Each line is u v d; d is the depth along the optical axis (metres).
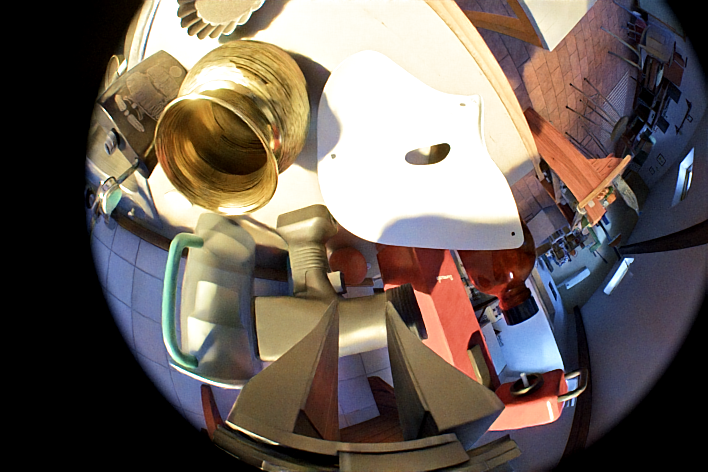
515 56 1.010
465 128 0.156
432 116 0.163
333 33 0.117
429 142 0.158
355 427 0.193
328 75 0.144
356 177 0.143
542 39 0.189
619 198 3.387
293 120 0.101
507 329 2.140
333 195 0.131
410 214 0.157
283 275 0.396
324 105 0.129
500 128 0.247
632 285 1.435
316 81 0.144
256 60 0.069
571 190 1.005
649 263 1.212
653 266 1.039
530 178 2.362
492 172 0.144
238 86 0.067
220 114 0.117
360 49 0.135
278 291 0.366
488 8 0.740
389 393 0.284
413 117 0.166
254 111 0.076
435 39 0.142
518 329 2.029
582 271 3.607
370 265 0.485
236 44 0.062
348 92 0.141
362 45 0.132
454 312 0.268
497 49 0.959
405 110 0.164
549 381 0.118
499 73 0.180
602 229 3.623
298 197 0.241
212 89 0.058
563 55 1.018
